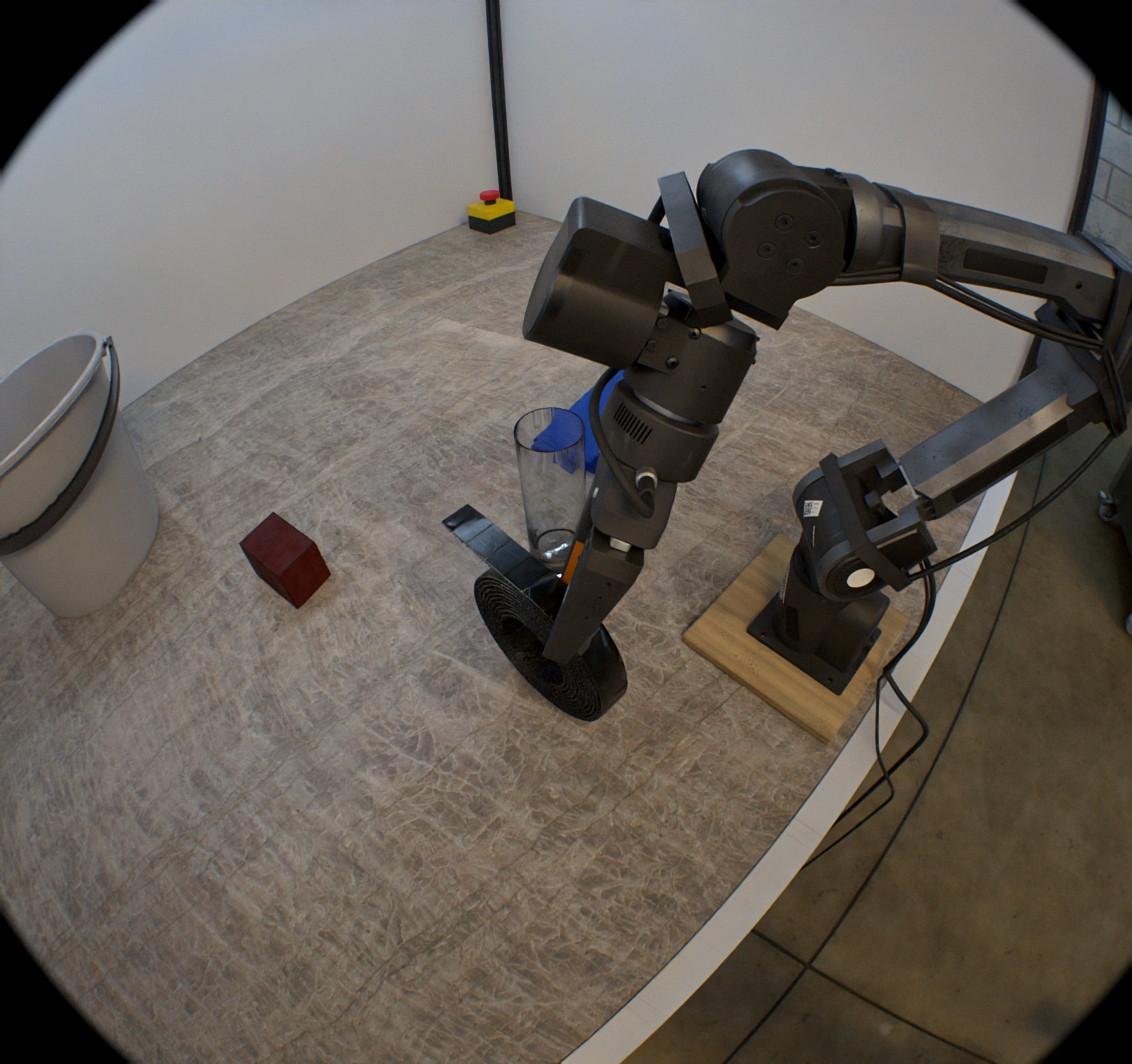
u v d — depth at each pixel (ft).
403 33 2.616
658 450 1.053
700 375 0.987
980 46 1.430
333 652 1.761
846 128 2.177
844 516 1.328
